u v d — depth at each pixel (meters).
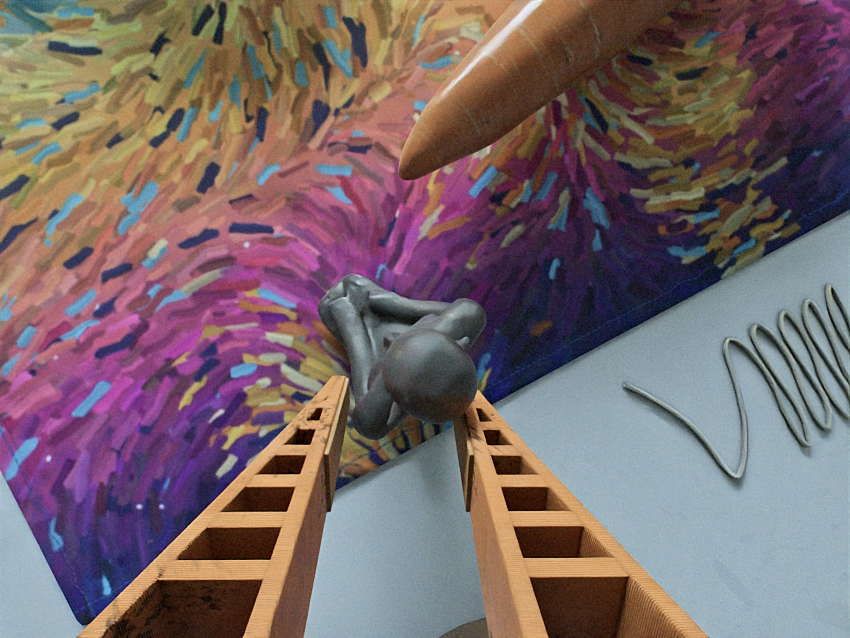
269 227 0.214
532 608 0.067
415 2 0.225
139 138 0.211
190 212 0.212
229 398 0.209
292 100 0.218
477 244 0.222
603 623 0.077
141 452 0.205
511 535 0.081
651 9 0.193
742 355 0.232
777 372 0.231
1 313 0.203
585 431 0.224
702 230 0.232
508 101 0.186
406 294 0.218
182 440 0.207
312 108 0.218
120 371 0.206
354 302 0.198
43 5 0.210
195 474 0.207
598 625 0.077
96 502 0.203
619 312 0.226
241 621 0.074
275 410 0.211
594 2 0.183
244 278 0.212
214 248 0.212
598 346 0.226
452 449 0.218
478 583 0.216
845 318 0.236
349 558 0.212
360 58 0.221
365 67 0.221
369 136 0.220
